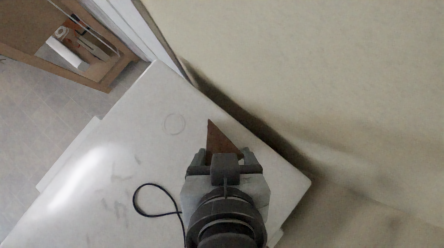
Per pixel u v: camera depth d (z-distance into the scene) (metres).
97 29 0.815
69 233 0.273
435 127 0.075
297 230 0.338
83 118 1.152
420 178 0.117
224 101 0.426
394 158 0.121
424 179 0.115
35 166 1.108
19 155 1.117
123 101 0.302
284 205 0.281
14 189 1.087
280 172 0.288
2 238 1.044
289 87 0.143
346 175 0.240
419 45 0.054
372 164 0.154
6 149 1.121
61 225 0.274
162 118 0.298
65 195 0.281
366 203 0.251
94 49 0.943
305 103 0.147
